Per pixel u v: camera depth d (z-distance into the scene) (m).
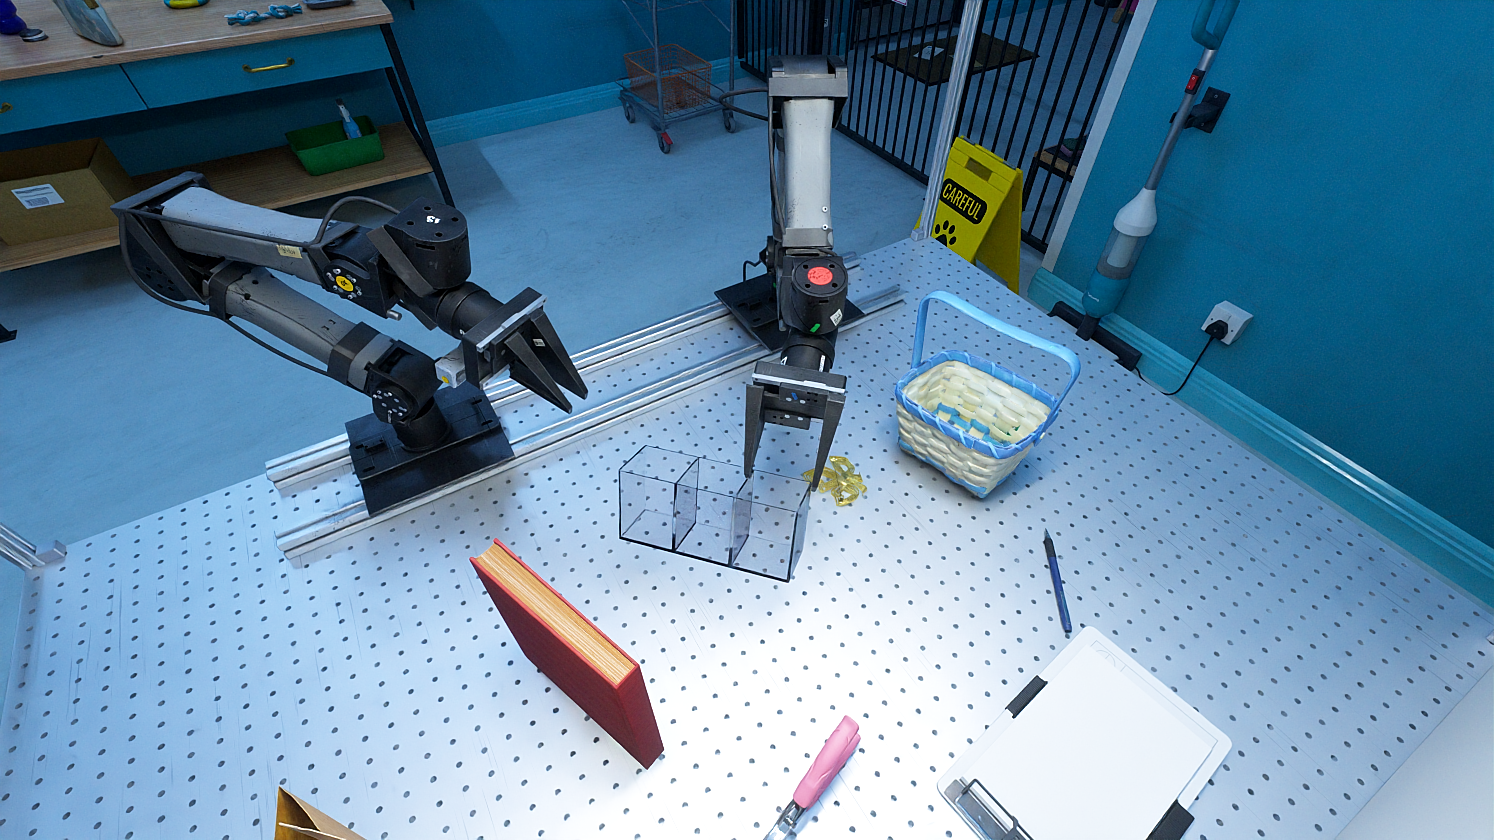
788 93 0.749
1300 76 1.560
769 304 1.125
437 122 3.243
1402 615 0.791
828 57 0.805
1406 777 0.639
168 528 0.872
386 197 2.963
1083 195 2.145
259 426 2.019
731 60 3.160
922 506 0.897
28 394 2.111
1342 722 0.708
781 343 1.071
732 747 0.688
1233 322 1.854
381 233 0.632
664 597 0.804
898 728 0.702
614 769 0.674
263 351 2.254
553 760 0.680
